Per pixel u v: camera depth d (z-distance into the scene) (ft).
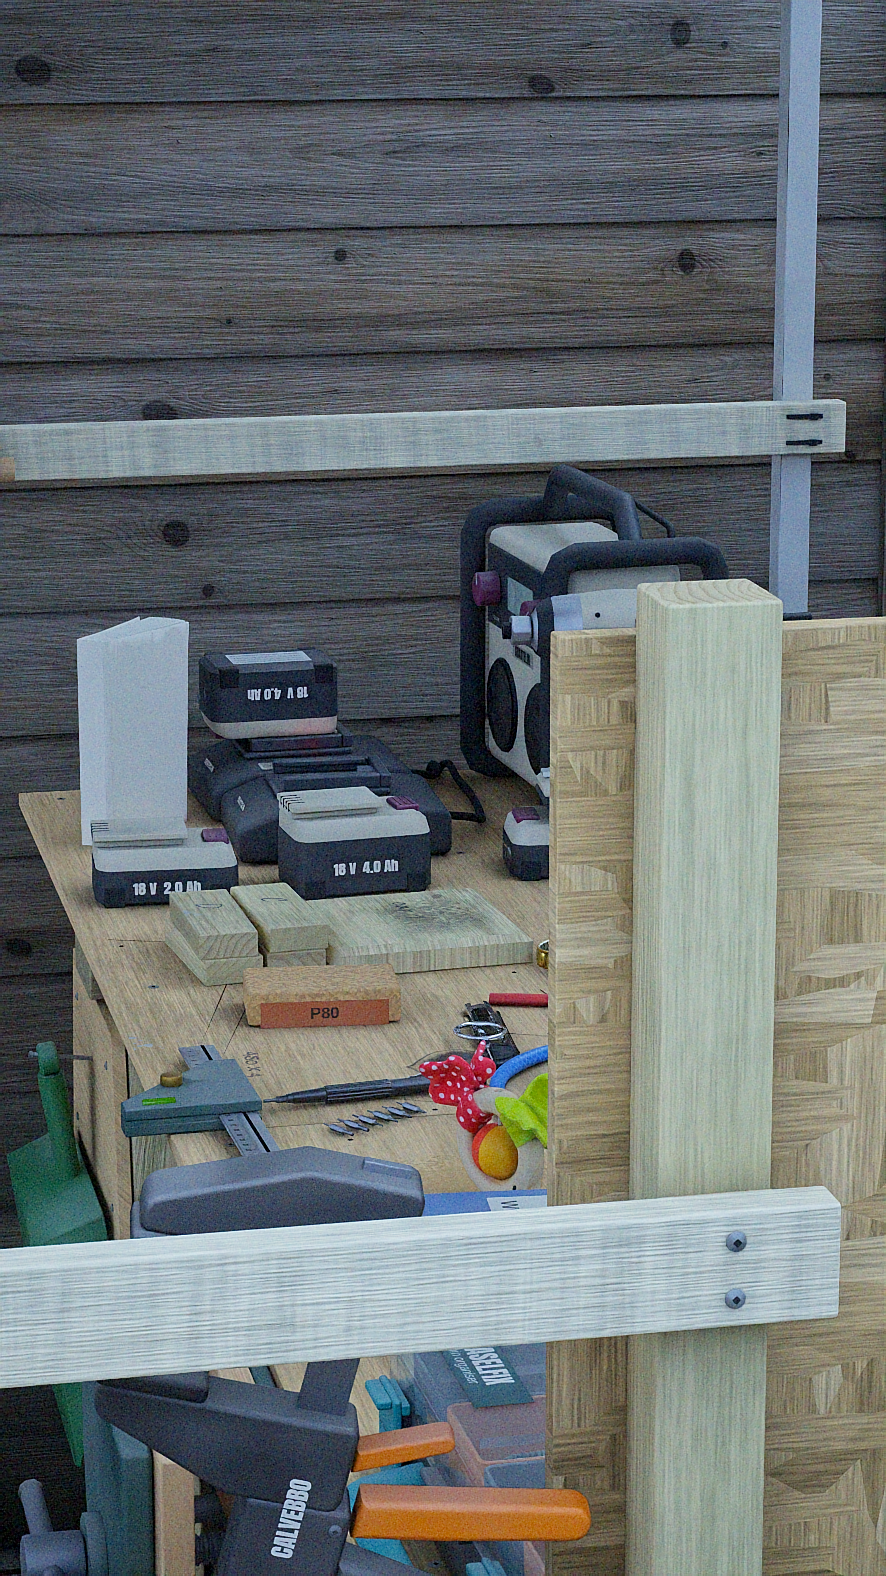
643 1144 4.718
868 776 4.745
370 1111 8.070
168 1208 4.576
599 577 10.243
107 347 11.490
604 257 11.763
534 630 9.879
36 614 11.658
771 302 11.916
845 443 12.082
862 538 12.172
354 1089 8.151
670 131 11.713
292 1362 4.509
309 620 11.844
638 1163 4.747
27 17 11.203
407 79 11.495
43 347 11.447
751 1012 4.624
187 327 11.529
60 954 11.917
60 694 11.716
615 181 11.712
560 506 10.885
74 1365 4.448
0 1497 12.314
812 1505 4.976
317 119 11.474
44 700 11.710
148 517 11.644
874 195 11.906
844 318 11.982
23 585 11.609
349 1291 4.502
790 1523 4.975
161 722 10.413
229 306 11.542
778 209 11.146
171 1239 4.494
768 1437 4.937
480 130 11.581
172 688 10.430
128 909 9.689
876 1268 4.913
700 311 11.872
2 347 11.420
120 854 9.681
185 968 9.167
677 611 4.479
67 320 11.444
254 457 10.825
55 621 11.674
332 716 10.701
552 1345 4.841
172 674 10.421
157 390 11.555
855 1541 5.003
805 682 4.696
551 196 11.680
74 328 11.454
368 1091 8.160
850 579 12.217
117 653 10.205
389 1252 4.501
